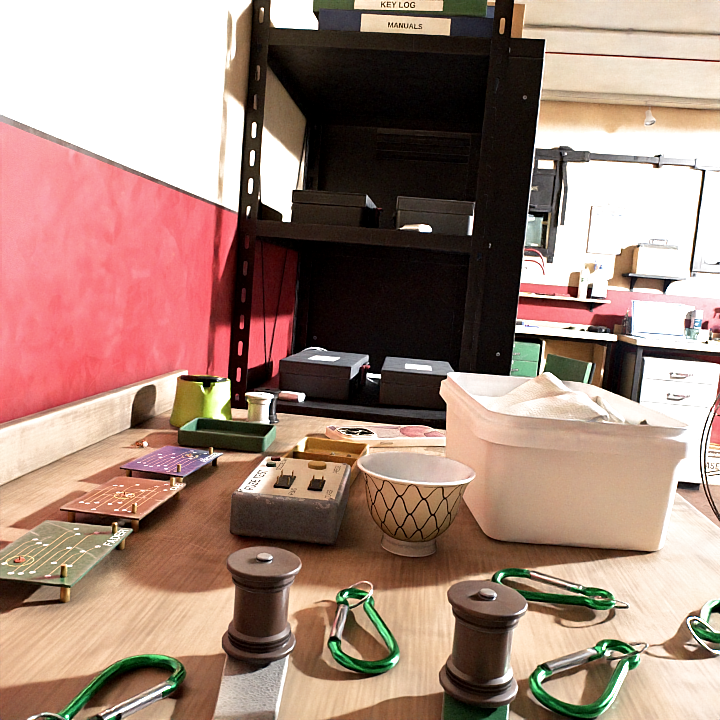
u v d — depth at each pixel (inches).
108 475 25.06
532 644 15.28
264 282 59.12
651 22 124.07
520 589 18.14
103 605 15.44
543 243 183.94
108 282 30.73
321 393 54.67
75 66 26.37
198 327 43.30
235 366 50.99
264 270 58.73
